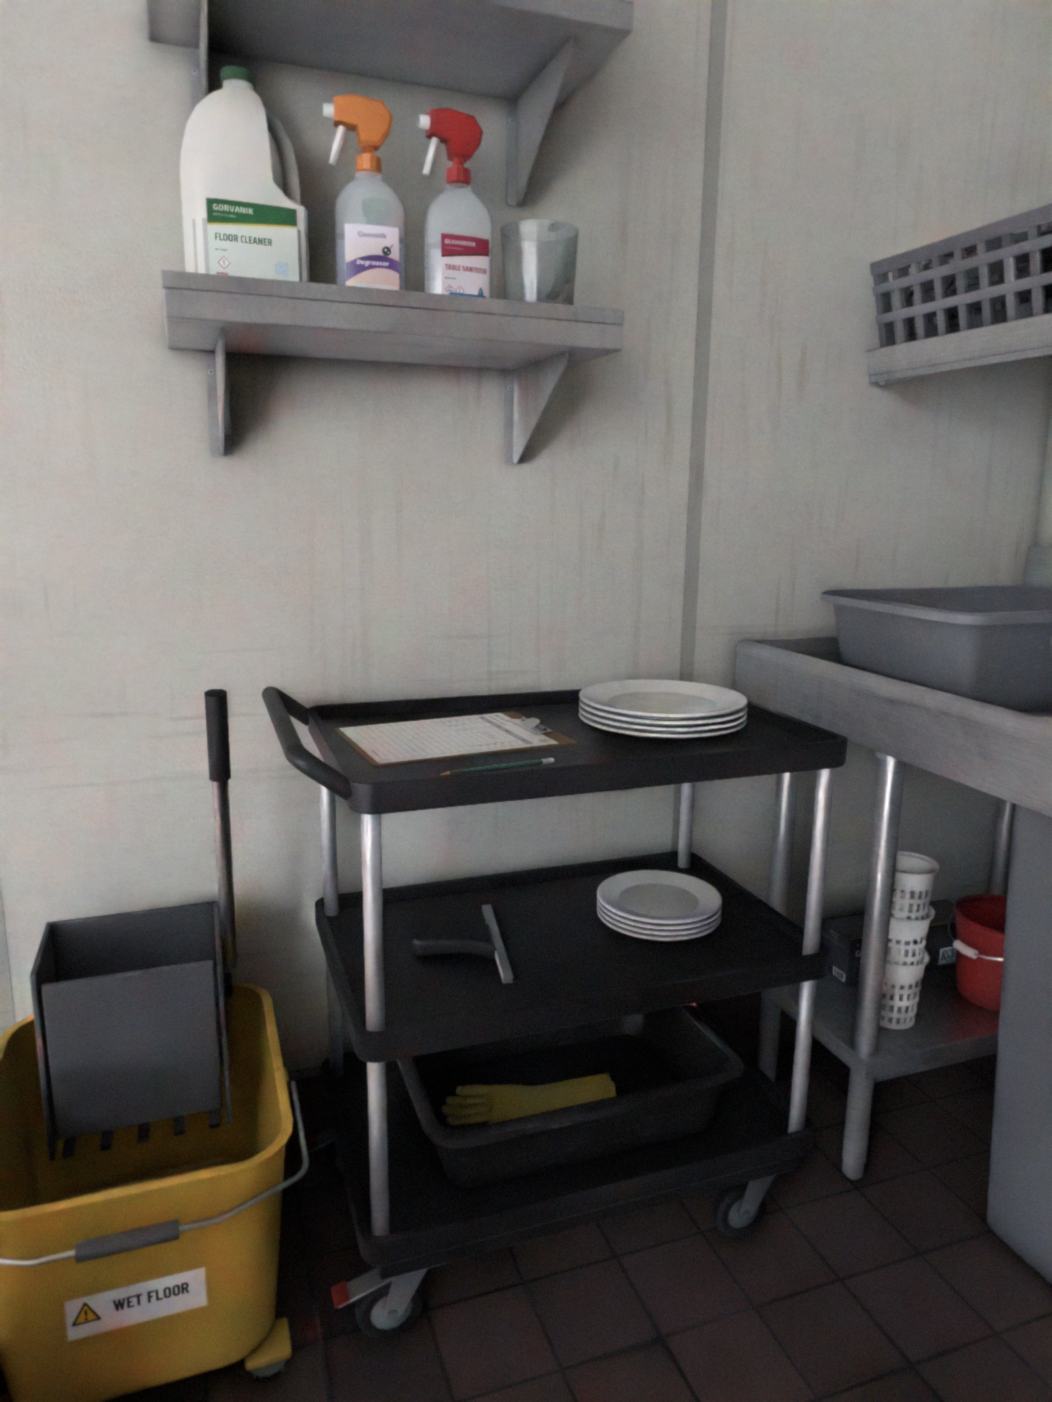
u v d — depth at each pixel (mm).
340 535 1553
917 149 1773
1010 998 1505
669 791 1869
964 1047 1696
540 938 1537
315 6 1222
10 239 1318
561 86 1344
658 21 1562
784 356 1765
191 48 1342
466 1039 1260
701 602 1809
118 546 1442
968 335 1504
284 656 1561
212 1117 1426
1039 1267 1500
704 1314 1422
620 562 1734
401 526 1584
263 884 1626
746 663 1792
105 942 1466
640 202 1613
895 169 1766
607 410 1667
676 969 1442
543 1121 1374
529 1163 1422
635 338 1658
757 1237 1572
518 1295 1452
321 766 1139
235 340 1322
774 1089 1622
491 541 1642
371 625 1600
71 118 1314
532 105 1444
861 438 1858
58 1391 1154
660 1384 1309
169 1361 1197
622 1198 1406
